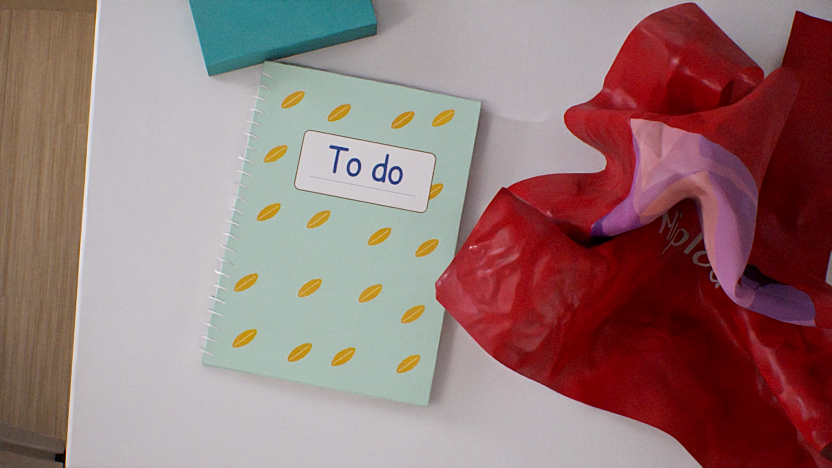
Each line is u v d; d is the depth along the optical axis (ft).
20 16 5.613
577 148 3.102
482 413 2.983
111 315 2.983
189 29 3.109
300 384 2.975
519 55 3.136
